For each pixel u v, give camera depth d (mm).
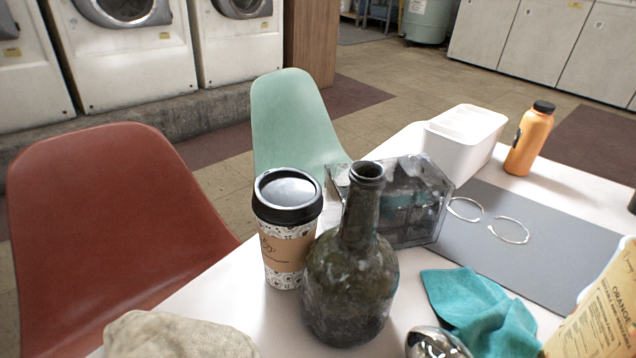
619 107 3454
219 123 2375
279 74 1008
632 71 3237
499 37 3934
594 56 3397
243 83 2493
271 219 389
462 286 496
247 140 2302
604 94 3450
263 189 416
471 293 485
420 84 3547
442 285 490
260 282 484
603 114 3285
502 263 547
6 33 1490
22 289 598
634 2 3268
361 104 2976
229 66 2374
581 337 350
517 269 539
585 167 2385
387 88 3364
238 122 2485
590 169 2367
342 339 393
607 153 2596
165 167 734
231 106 2381
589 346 334
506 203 681
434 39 4734
